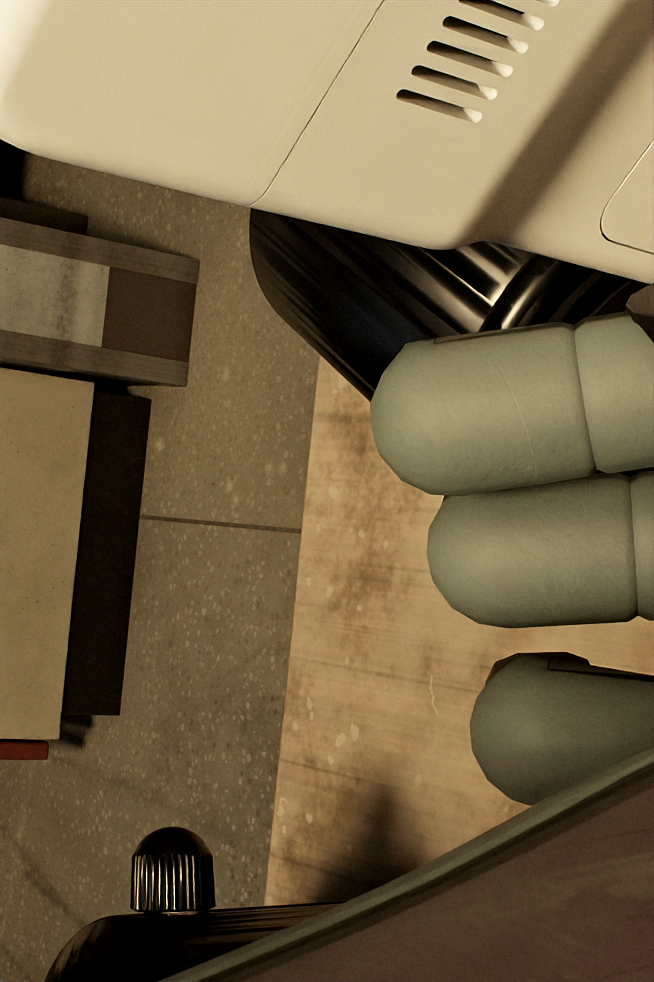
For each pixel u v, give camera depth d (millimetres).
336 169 135
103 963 256
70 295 1624
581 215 158
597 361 138
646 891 52
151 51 120
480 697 158
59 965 267
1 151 2047
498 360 140
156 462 1738
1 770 1915
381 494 331
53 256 1611
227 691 1615
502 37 136
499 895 53
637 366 137
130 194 1821
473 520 153
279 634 1564
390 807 321
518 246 159
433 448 141
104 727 1766
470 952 51
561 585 151
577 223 158
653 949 50
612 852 54
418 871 59
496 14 131
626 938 51
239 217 1669
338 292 259
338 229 258
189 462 1695
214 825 1612
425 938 52
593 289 230
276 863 345
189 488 1691
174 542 1702
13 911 1870
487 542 152
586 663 163
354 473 337
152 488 1739
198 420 1690
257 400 1621
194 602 1667
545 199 154
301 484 1560
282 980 52
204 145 128
